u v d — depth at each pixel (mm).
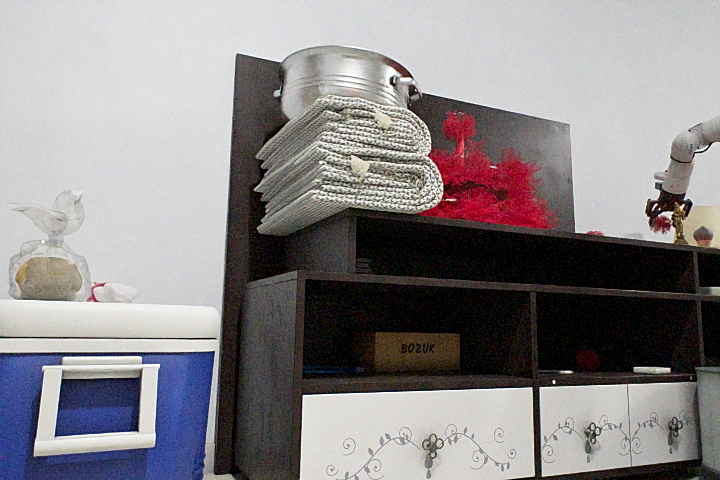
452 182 1532
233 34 1733
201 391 969
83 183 1505
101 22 1577
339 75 1407
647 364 1769
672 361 1694
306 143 1355
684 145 1753
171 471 918
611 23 2454
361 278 1209
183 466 933
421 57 2013
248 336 1465
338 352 1650
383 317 1725
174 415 927
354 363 1625
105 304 898
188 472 942
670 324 1710
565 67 2304
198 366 963
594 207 2269
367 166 1196
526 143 2138
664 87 2545
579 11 2381
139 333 909
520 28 2229
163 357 926
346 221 1228
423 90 1998
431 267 1819
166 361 927
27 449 826
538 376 1431
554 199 2155
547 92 2244
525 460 1322
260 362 1344
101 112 1547
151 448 905
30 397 834
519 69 2199
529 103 2197
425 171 1250
